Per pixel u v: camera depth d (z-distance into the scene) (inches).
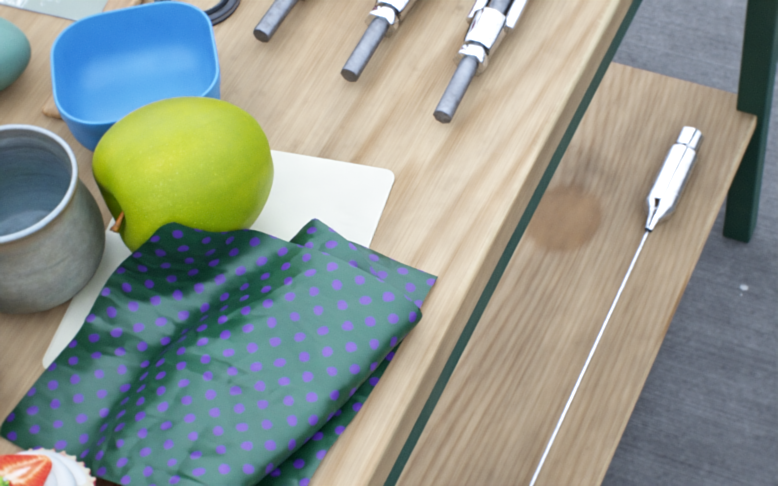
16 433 36.40
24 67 42.06
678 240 68.70
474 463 63.27
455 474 63.06
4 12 44.56
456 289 37.81
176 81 42.16
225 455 34.21
